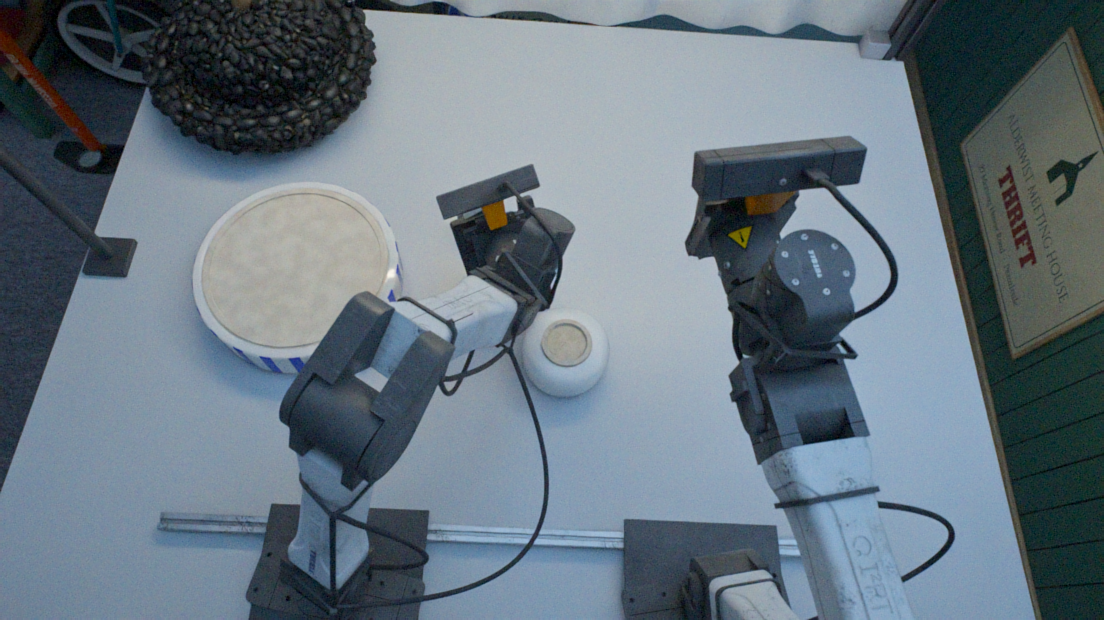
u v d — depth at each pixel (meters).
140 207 1.063
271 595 0.814
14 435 1.758
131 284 1.008
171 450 0.913
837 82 1.247
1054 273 1.547
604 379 0.987
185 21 1.026
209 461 0.909
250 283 0.952
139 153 1.103
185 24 1.019
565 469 0.930
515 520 0.899
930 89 2.122
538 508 0.907
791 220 1.117
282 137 1.037
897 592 0.456
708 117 1.197
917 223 1.128
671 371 0.997
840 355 0.515
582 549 0.889
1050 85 1.601
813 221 1.119
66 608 0.829
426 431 0.942
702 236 0.590
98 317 0.984
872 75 1.258
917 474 0.953
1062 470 1.500
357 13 1.128
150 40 1.082
